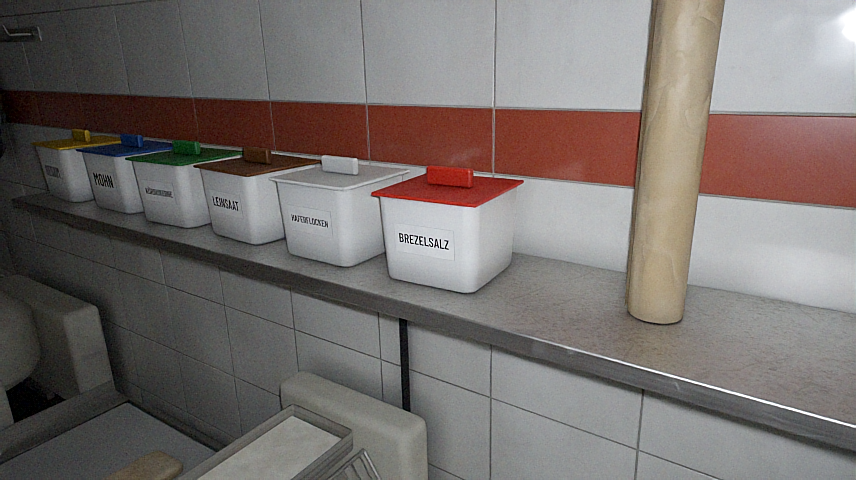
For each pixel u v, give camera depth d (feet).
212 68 3.937
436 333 3.408
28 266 6.789
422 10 2.881
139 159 3.497
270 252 3.031
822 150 2.099
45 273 6.562
